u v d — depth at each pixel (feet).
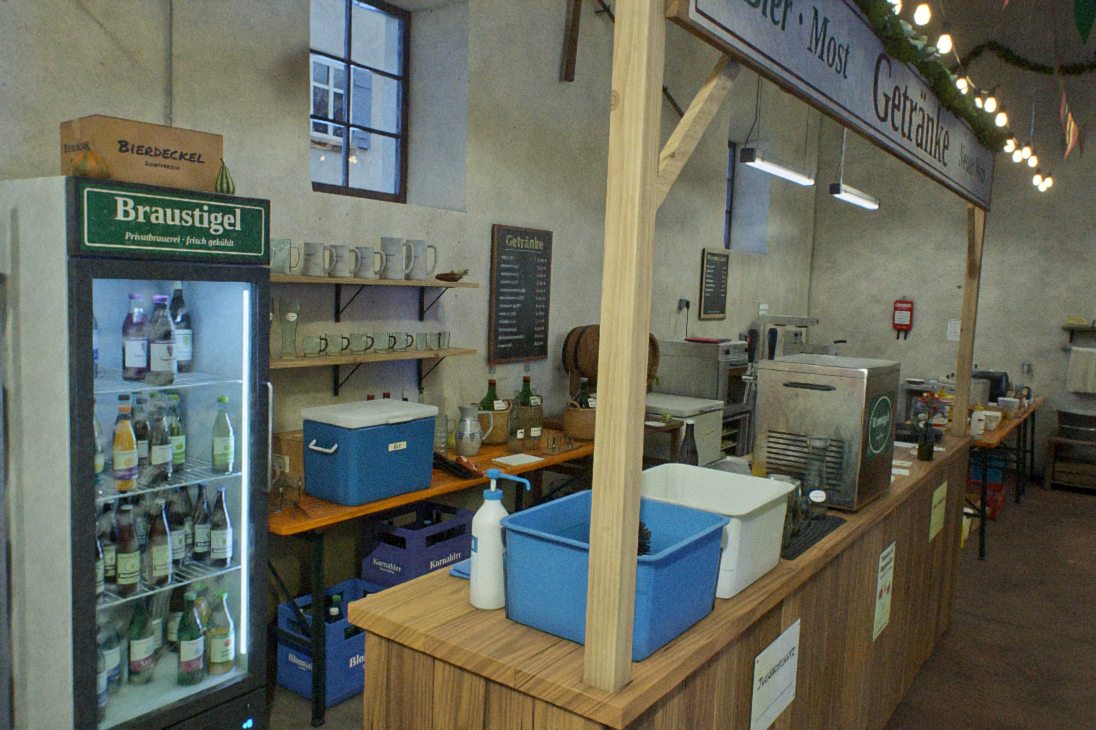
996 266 25.839
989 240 25.915
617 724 4.379
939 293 26.822
